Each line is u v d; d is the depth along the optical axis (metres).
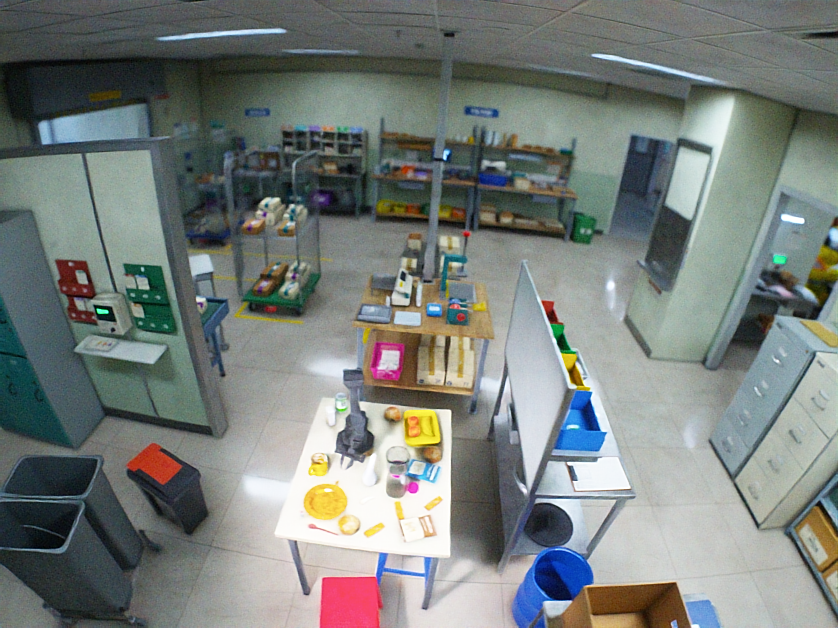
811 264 4.568
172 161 2.142
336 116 7.341
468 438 3.322
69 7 1.383
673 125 6.911
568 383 1.568
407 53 5.601
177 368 2.776
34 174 2.084
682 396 3.883
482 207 7.697
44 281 2.391
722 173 3.355
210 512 2.523
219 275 5.466
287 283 4.775
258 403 3.473
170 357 2.730
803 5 0.775
